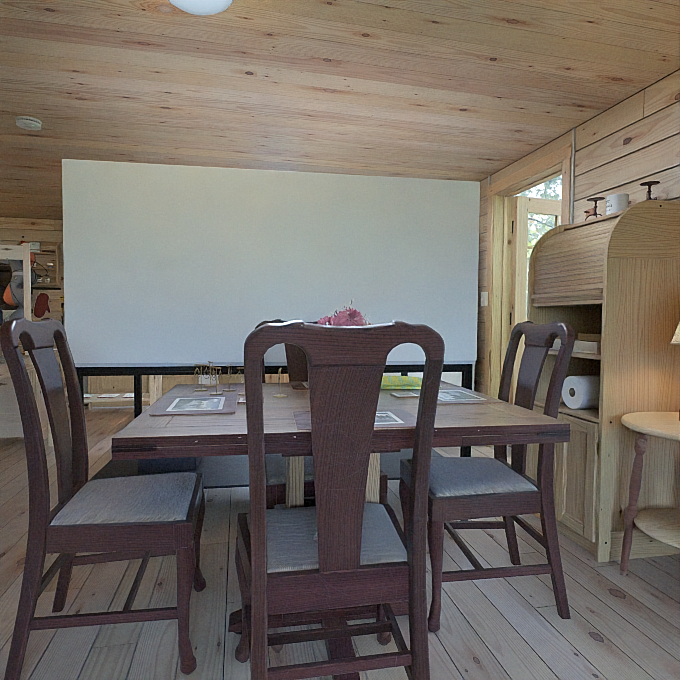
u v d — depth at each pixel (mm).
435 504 1599
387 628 1369
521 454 1833
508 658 1499
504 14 1874
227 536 2321
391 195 2351
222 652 1516
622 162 2600
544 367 2620
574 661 1488
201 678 1406
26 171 3946
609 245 2039
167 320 2212
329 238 2313
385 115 2810
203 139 3209
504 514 1653
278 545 1215
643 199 2466
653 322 2107
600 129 2757
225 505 2705
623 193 2369
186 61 2234
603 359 2063
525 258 3938
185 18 1913
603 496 2087
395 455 2881
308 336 994
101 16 1905
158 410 1397
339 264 2326
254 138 3184
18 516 2536
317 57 2192
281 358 2302
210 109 2747
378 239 2350
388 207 2351
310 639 1329
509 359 2031
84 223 2139
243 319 2266
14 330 1328
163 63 2253
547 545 1689
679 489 2173
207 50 2141
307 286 2306
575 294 2232
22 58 2219
